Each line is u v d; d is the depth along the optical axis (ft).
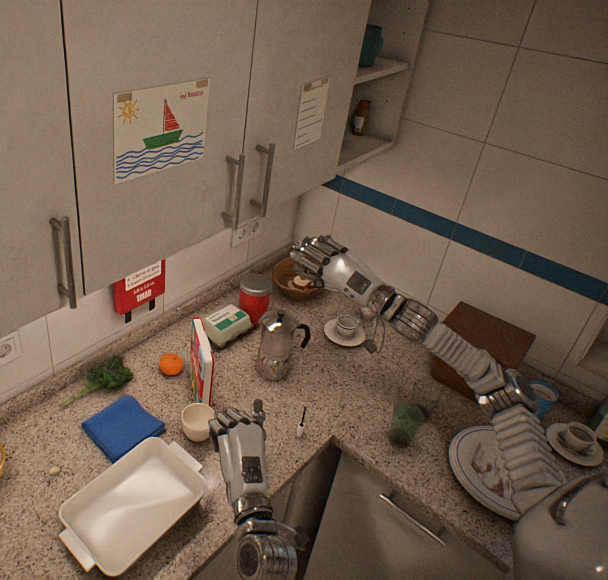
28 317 2.879
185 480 4.102
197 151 3.266
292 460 4.358
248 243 6.191
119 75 2.635
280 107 3.684
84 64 2.472
